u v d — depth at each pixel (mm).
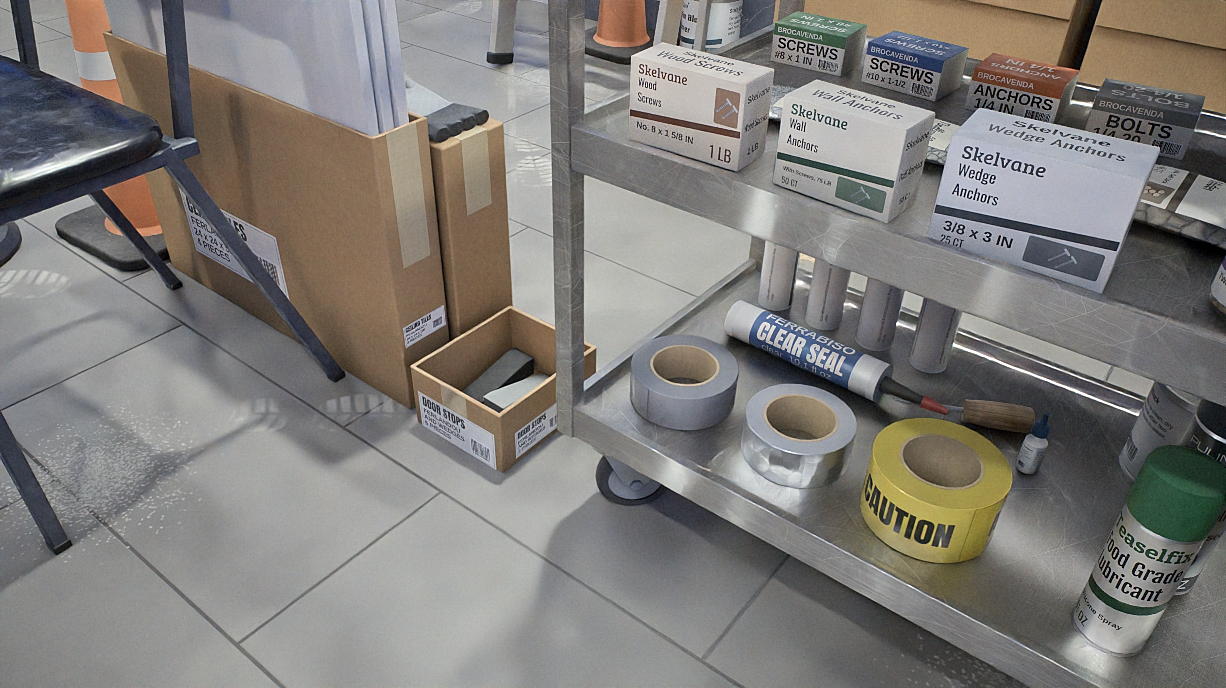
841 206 779
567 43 825
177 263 1631
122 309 1540
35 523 1147
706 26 2368
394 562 1105
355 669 984
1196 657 826
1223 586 893
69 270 1638
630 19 2619
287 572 1090
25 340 1463
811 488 993
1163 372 628
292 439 1282
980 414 1067
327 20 1060
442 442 1282
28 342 1459
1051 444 1058
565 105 860
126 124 1030
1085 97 988
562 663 995
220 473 1225
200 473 1224
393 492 1201
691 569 1104
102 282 1608
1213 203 755
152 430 1293
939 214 715
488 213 1292
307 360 1432
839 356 1117
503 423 1188
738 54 1089
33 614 1035
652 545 1134
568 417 1081
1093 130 902
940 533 887
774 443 978
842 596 1075
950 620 852
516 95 2378
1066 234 667
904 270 718
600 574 1095
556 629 1030
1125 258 718
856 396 1125
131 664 985
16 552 1108
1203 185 782
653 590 1077
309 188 1235
